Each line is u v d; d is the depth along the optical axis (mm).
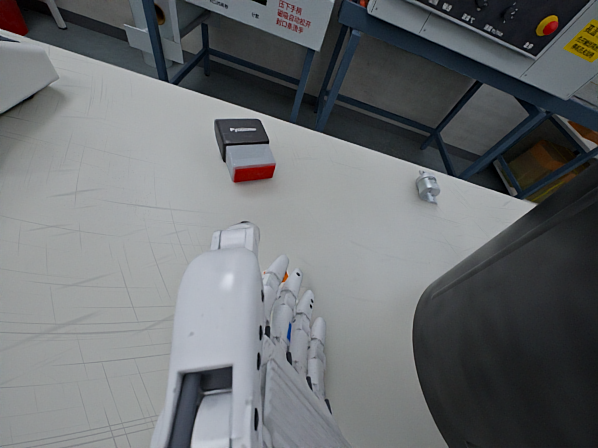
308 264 245
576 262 111
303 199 293
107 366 159
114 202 224
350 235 283
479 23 859
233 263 57
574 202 125
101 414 146
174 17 1018
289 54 1678
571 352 105
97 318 172
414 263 286
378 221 309
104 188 229
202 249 223
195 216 239
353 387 194
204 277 54
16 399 140
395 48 1573
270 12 919
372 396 194
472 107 1823
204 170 275
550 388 112
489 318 150
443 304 202
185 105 328
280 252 244
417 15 896
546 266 125
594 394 96
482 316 156
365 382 199
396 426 187
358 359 207
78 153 241
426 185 345
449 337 181
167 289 196
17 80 231
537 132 1919
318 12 902
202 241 227
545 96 1130
